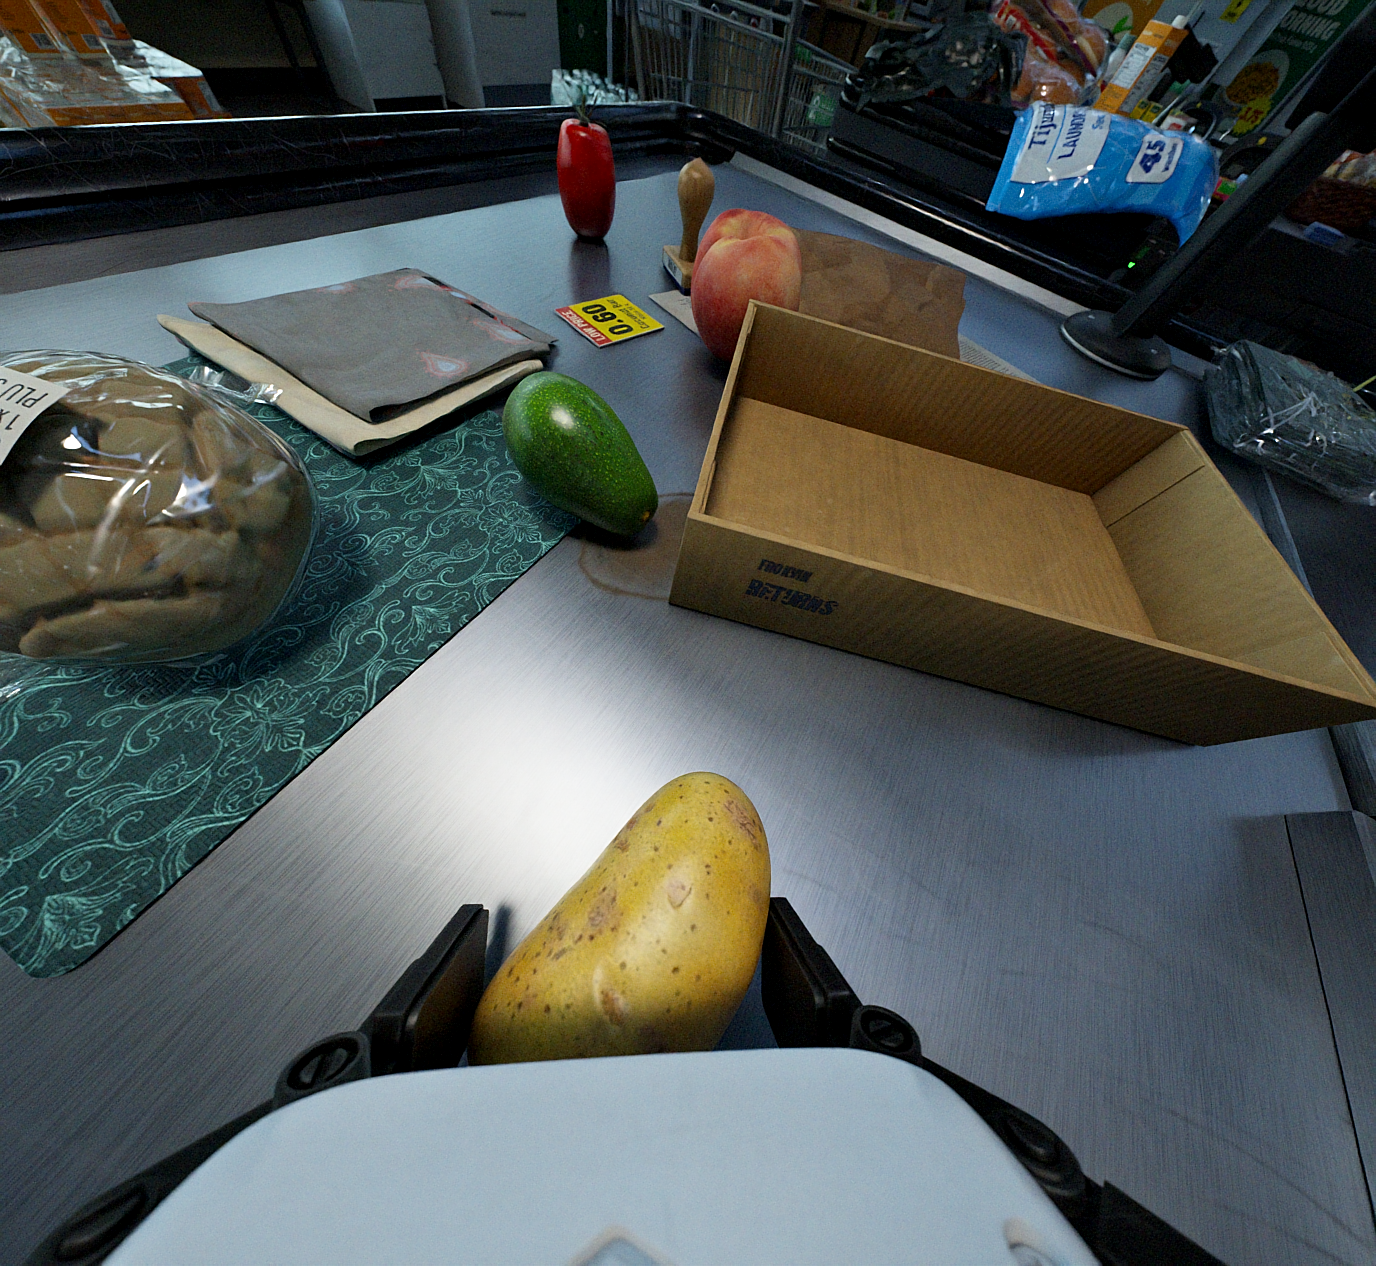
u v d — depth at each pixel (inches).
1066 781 7.37
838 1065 2.15
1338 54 11.34
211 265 10.86
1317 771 8.41
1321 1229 4.93
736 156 23.60
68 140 10.46
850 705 7.43
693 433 10.63
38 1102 3.90
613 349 11.98
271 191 13.44
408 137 15.17
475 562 7.56
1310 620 7.12
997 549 9.93
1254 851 7.28
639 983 3.56
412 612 6.88
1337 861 6.87
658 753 6.45
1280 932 6.64
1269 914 6.76
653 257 15.59
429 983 3.27
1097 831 6.99
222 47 97.37
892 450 11.31
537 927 4.25
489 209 15.35
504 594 7.41
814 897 5.81
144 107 37.37
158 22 89.42
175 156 11.66
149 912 4.66
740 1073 2.08
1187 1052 5.61
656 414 10.78
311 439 8.38
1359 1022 5.87
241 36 98.68
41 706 5.40
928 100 40.97
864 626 7.11
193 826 5.04
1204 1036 5.74
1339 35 123.34
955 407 10.53
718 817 4.46
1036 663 6.96
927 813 6.67
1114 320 17.56
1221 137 130.77
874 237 21.16
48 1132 3.83
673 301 14.01
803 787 6.56
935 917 5.93
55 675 5.60
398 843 5.35
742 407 11.20
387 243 12.91
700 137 24.09
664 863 4.10
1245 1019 5.93
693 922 3.82
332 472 8.05
